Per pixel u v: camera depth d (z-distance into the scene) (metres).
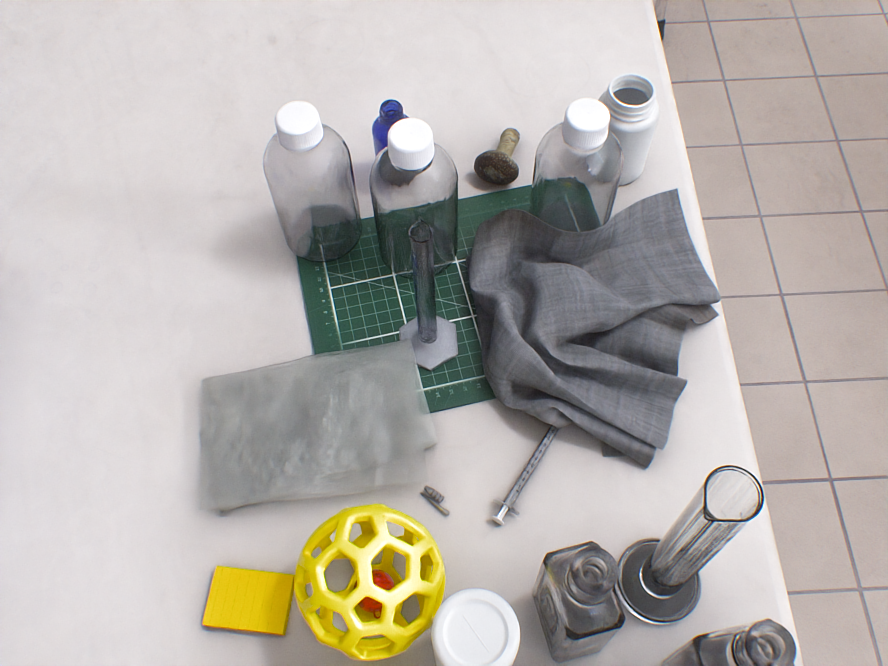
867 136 1.891
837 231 1.774
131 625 0.555
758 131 1.902
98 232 0.701
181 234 0.699
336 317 0.657
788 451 1.550
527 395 0.616
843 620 1.411
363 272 0.676
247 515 0.588
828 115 1.922
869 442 1.556
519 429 0.615
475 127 0.748
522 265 0.655
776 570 0.566
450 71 0.779
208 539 0.580
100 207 0.713
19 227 0.704
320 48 0.795
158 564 0.573
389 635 0.485
